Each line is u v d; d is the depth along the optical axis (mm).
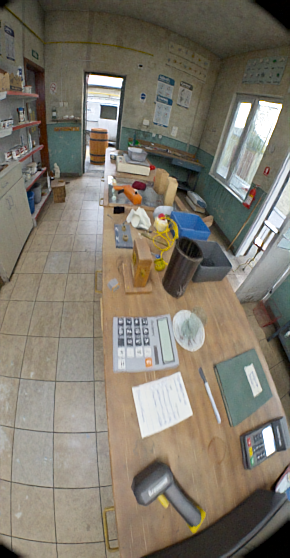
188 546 123
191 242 487
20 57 1149
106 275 550
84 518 519
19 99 1446
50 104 2379
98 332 1359
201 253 451
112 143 7621
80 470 707
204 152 3250
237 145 2294
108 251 627
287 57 807
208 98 2621
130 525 163
